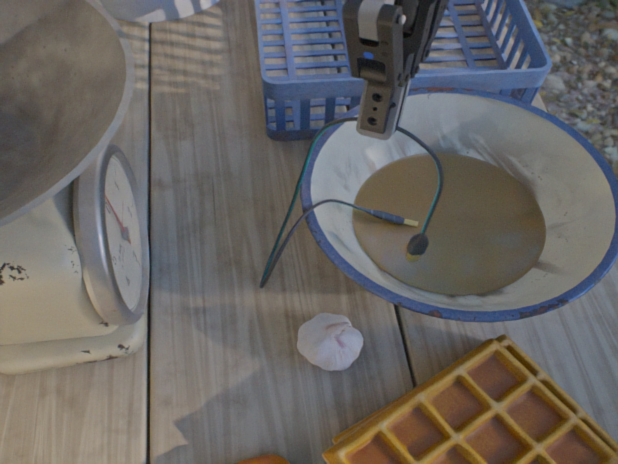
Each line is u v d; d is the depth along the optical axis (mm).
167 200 595
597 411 485
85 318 435
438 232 540
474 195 563
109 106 313
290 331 520
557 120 547
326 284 546
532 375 454
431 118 578
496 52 706
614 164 1704
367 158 571
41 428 473
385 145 578
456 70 697
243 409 483
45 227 384
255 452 465
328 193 531
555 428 434
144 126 649
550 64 580
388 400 488
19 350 477
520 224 546
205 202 594
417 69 350
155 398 487
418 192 564
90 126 318
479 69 699
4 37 371
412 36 316
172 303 534
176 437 470
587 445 431
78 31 351
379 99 347
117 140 637
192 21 745
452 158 588
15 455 462
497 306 466
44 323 434
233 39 727
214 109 663
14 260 372
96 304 405
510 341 483
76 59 352
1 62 375
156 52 713
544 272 507
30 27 366
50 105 365
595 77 1920
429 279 514
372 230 541
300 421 478
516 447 430
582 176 531
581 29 2068
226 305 533
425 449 428
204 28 738
